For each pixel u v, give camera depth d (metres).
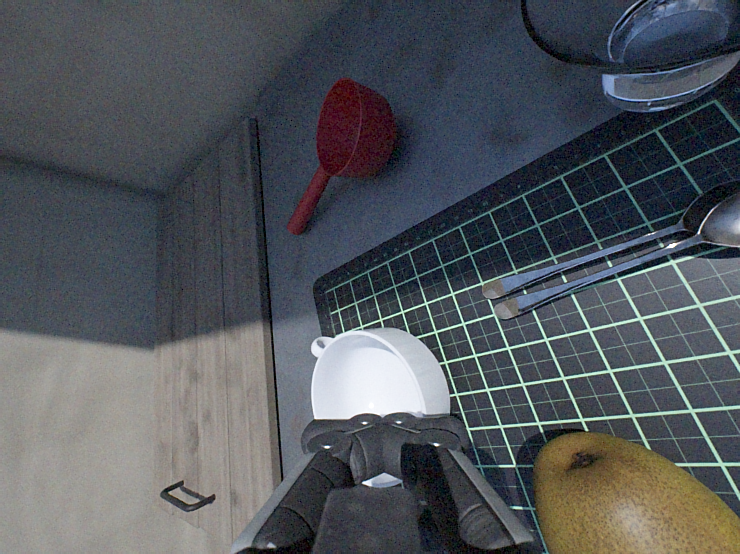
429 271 0.250
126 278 0.642
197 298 0.502
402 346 0.201
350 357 0.260
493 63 0.235
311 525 0.075
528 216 0.207
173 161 0.620
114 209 0.656
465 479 0.083
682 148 0.163
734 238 0.143
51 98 0.439
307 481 0.086
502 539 0.064
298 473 0.091
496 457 0.206
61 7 0.333
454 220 0.241
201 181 0.535
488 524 0.068
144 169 0.632
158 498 0.527
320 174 0.295
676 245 0.150
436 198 0.256
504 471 0.202
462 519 0.072
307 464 0.095
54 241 0.566
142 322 0.645
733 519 0.112
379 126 0.243
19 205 0.541
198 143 0.579
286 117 0.408
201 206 0.526
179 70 0.426
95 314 0.587
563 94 0.203
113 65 0.405
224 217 0.468
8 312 0.499
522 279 0.198
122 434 0.575
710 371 0.149
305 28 0.395
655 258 0.154
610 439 0.143
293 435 0.341
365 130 0.235
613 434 0.170
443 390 0.202
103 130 0.513
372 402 0.260
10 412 0.475
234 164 0.463
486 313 0.219
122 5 0.339
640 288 0.168
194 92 0.465
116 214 0.657
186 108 0.493
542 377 0.193
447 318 0.237
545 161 0.204
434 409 0.185
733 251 0.148
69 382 0.536
